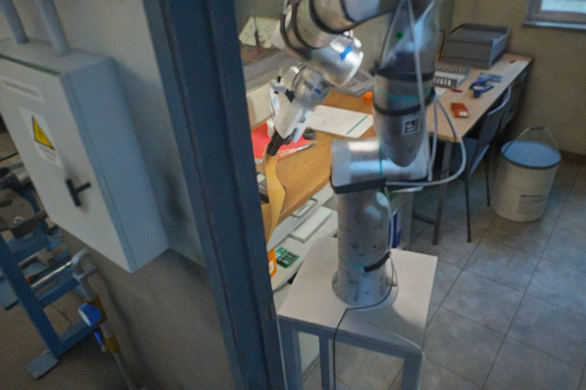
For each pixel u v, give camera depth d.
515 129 3.497
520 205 2.774
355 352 2.134
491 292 2.377
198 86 0.687
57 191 0.967
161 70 0.676
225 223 0.837
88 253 1.386
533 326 2.182
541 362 2.021
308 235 1.744
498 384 1.949
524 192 2.718
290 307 1.148
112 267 1.316
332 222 1.833
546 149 2.766
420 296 1.147
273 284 1.570
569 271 2.459
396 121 0.842
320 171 1.553
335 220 1.842
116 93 0.780
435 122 0.864
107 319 1.654
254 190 0.878
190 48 0.654
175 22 0.620
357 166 0.934
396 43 0.742
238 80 0.752
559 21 3.051
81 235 1.014
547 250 2.605
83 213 0.931
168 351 1.375
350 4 0.681
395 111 0.823
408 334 1.054
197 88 0.686
